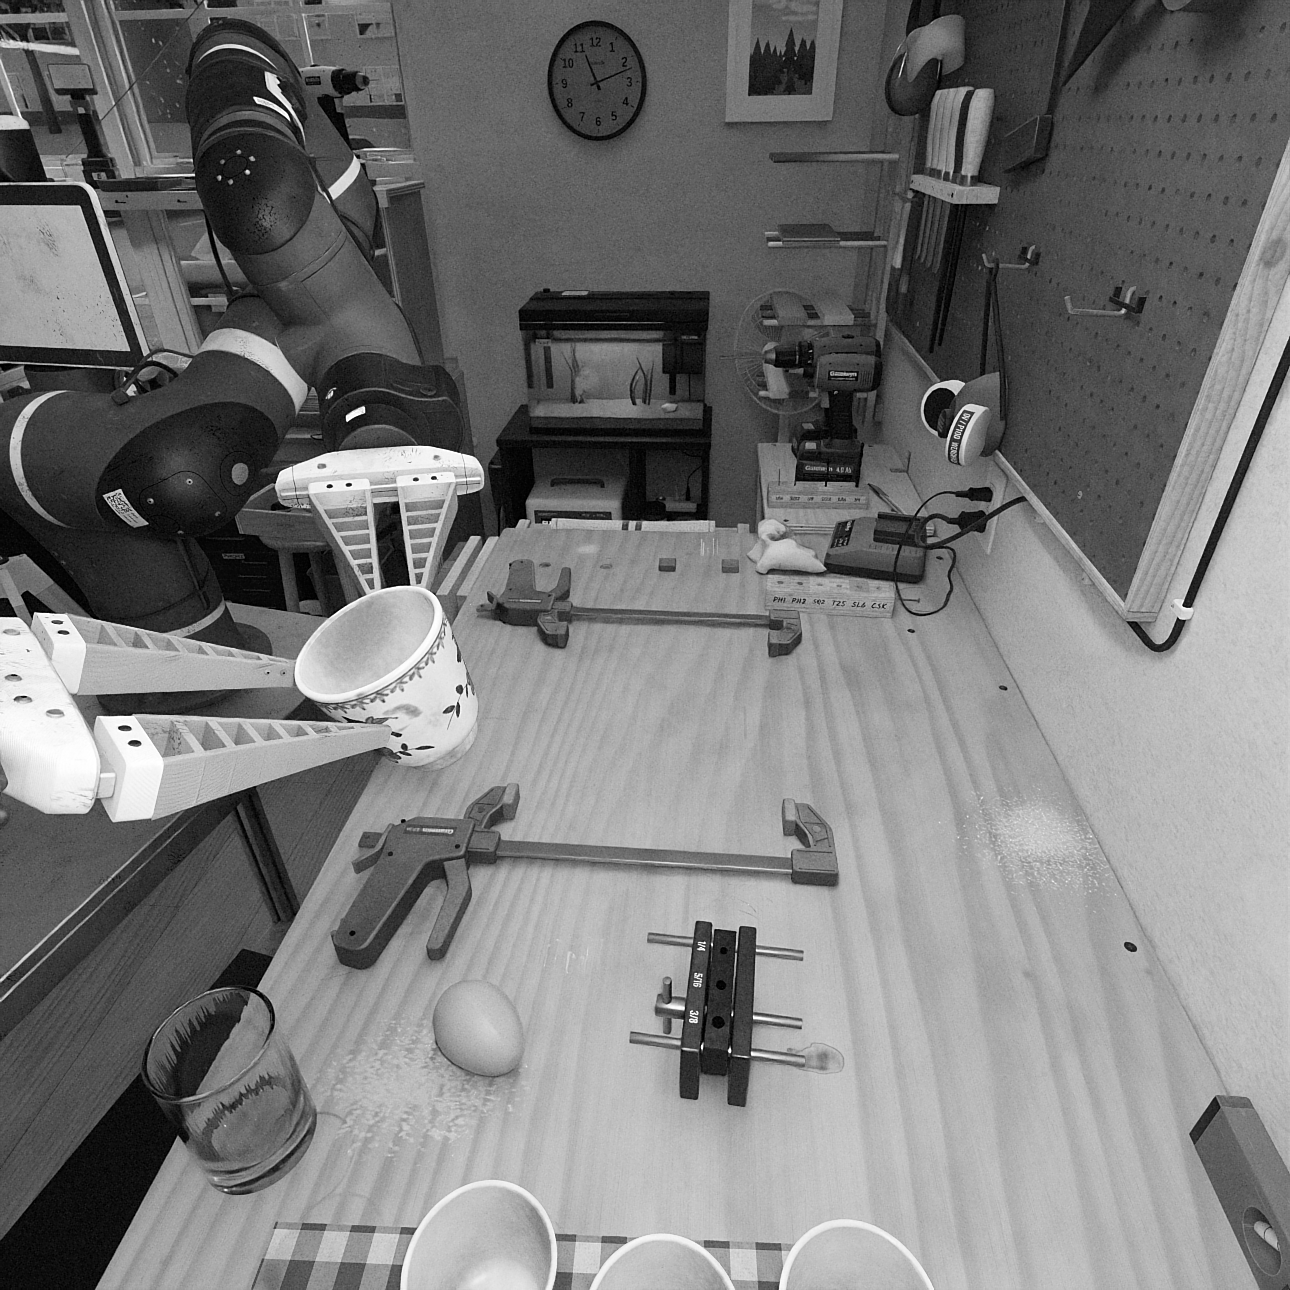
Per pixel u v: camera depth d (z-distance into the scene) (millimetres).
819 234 1748
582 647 1108
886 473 1630
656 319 2169
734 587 1243
